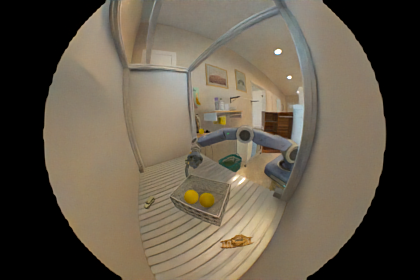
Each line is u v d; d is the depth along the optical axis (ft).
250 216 0.795
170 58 2.354
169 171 1.876
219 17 2.070
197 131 3.617
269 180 4.047
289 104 18.573
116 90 0.951
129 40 1.149
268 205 0.885
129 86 1.417
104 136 0.594
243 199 1.085
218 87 4.695
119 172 0.759
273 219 0.664
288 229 0.290
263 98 9.242
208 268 0.242
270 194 1.059
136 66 1.311
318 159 0.355
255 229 0.630
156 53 1.982
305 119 0.610
